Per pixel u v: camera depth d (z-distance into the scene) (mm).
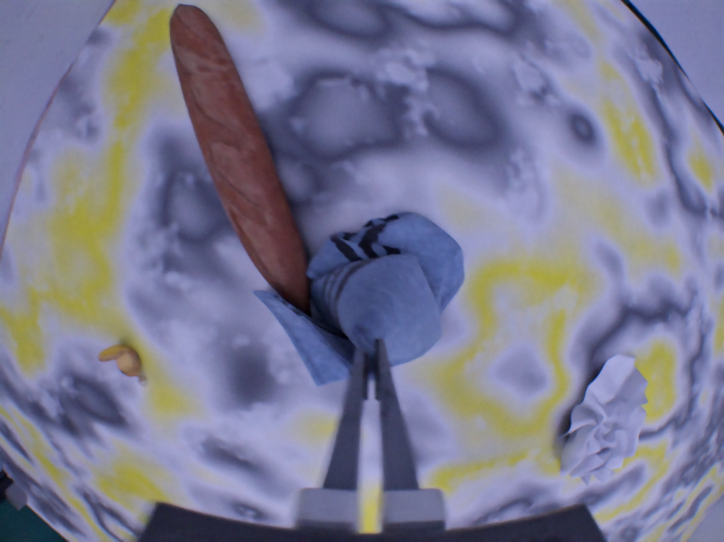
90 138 239
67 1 156
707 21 145
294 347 275
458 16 235
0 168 205
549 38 239
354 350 212
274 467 294
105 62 227
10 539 374
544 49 241
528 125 253
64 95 228
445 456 298
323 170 255
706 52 181
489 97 249
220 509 304
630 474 327
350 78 244
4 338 265
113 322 267
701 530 410
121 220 254
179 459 292
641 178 262
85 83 228
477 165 258
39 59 176
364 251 244
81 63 223
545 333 282
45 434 287
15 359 270
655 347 293
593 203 265
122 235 256
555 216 266
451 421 291
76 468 296
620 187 263
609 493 330
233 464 293
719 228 275
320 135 251
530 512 321
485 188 261
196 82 207
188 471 294
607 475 280
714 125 252
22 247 250
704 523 415
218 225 258
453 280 264
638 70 242
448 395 287
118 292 263
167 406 281
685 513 387
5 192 227
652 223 270
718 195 267
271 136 249
